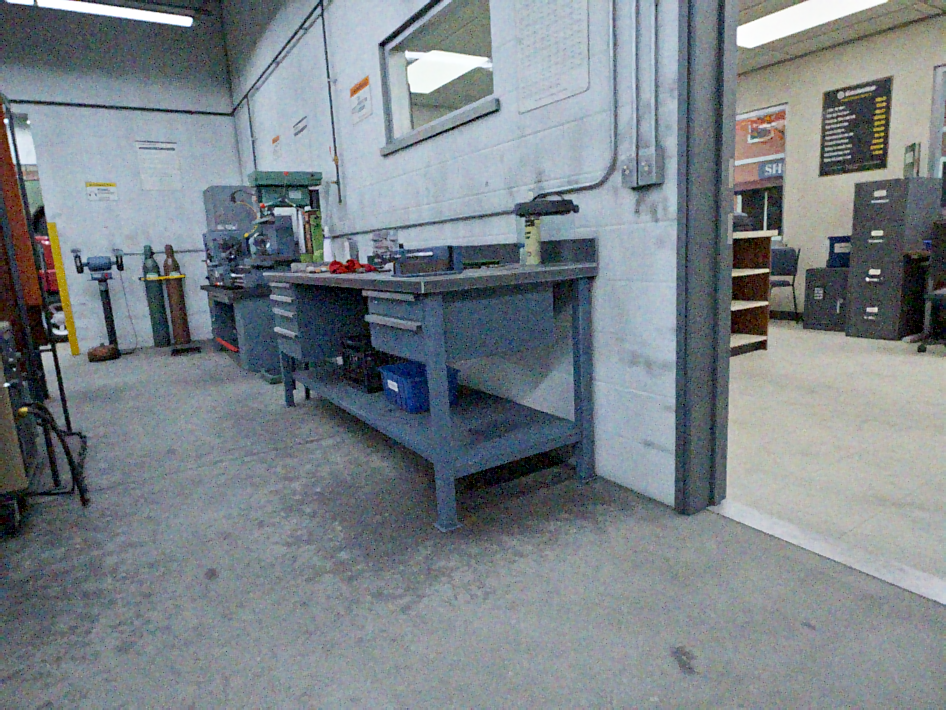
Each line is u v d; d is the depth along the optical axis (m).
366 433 3.109
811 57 5.529
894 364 3.946
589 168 2.164
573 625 1.460
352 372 3.209
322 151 4.607
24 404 2.320
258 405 3.835
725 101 1.799
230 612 1.595
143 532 2.103
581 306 2.203
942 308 4.939
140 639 1.501
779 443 2.616
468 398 2.866
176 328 6.873
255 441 3.081
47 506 2.384
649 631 1.421
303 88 4.777
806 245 5.827
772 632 1.391
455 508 2.002
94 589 1.747
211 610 1.609
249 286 4.870
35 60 6.006
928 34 4.745
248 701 1.269
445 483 1.966
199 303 7.143
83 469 2.801
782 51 5.455
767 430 2.795
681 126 1.790
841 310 5.227
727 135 1.825
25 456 2.161
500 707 1.214
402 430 2.417
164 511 2.272
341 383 3.361
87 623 1.581
